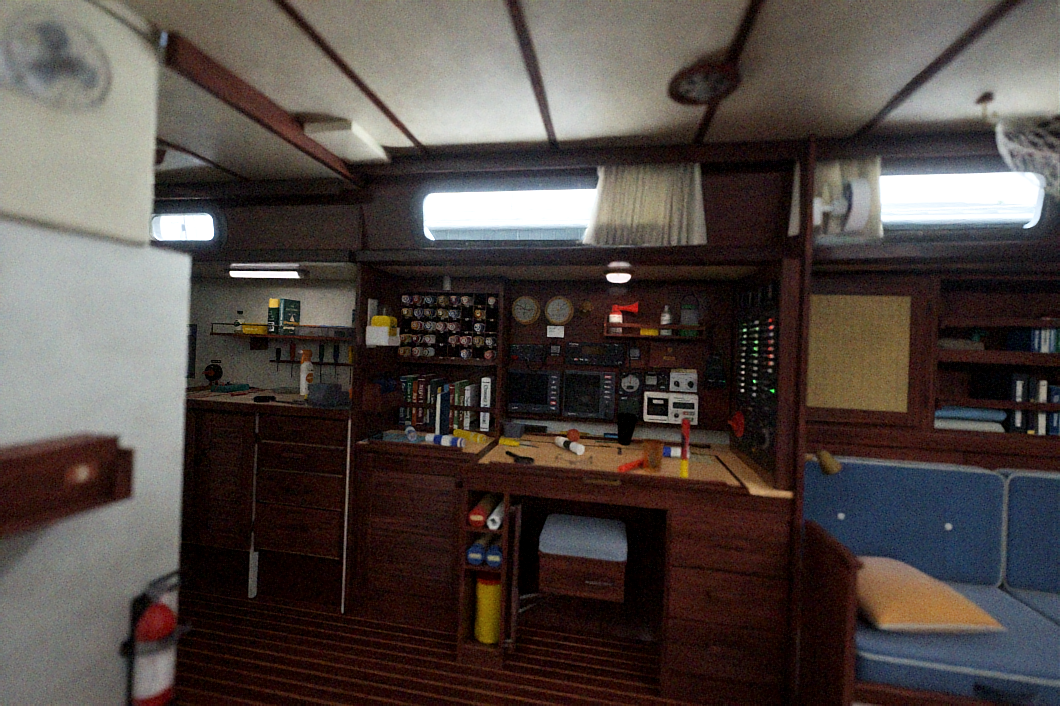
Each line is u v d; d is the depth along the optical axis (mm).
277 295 2639
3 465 774
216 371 2674
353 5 987
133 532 1094
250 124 1395
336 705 1498
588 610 1988
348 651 1757
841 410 1800
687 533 1554
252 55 1178
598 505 2254
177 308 1183
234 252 2028
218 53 1175
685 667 1551
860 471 1647
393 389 2164
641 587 2029
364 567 1962
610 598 1687
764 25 1000
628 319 2216
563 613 1989
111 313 1028
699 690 1585
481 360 2249
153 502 1139
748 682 1556
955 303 1965
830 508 1665
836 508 1662
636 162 1614
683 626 1553
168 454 1174
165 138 1521
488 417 2221
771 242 1699
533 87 1266
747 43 1061
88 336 985
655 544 1910
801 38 1037
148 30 1066
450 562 1901
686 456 1602
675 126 1471
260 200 2062
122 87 1015
